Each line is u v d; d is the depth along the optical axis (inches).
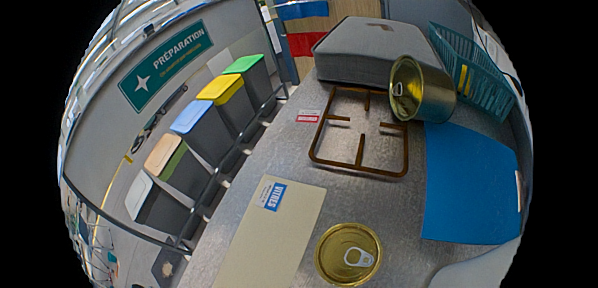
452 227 6.36
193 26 26.96
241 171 11.63
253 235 9.02
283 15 39.57
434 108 7.79
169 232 39.10
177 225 41.68
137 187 33.56
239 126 57.31
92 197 15.42
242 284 7.53
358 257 7.26
